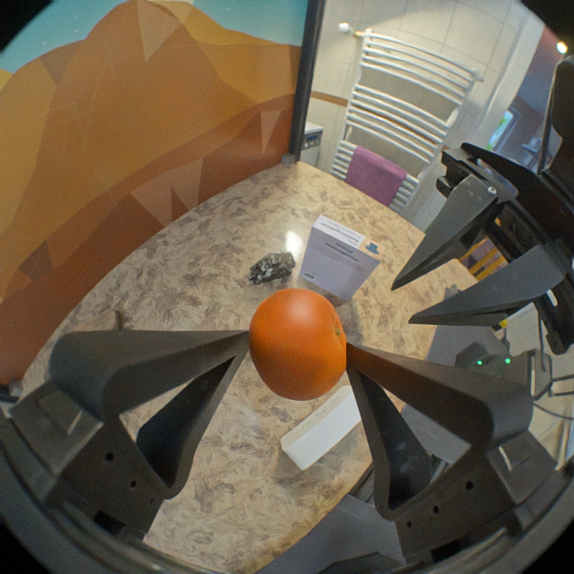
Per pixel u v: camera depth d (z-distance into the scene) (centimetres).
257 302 39.5
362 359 7.2
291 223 51.4
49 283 24.0
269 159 62.5
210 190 52.4
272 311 7.4
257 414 29.3
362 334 38.2
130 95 17.8
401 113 55.6
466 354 31.6
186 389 5.8
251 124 45.4
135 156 28.1
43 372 22.8
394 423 5.2
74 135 14.6
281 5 15.9
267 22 19.7
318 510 20.5
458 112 39.0
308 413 30.1
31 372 21.2
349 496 19.2
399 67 39.5
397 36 30.4
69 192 20.2
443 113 47.1
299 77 40.4
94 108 14.3
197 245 45.1
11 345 15.9
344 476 24.3
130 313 34.9
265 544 15.8
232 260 43.9
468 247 9.2
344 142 84.6
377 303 42.1
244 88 34.2
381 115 67.1
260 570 10.2
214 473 22.9
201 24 13.7
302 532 17.8
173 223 48.3
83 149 17.9
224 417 28.4
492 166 6.8
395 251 51.0
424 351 37.2
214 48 20.4
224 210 52.0
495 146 211.1
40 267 20.6
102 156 22.1
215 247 45.3
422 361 5.2
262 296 40.2
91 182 23.3
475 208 6.1
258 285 41.4
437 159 64.4
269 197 56.4
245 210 52.5
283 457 25.8
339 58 53.7
